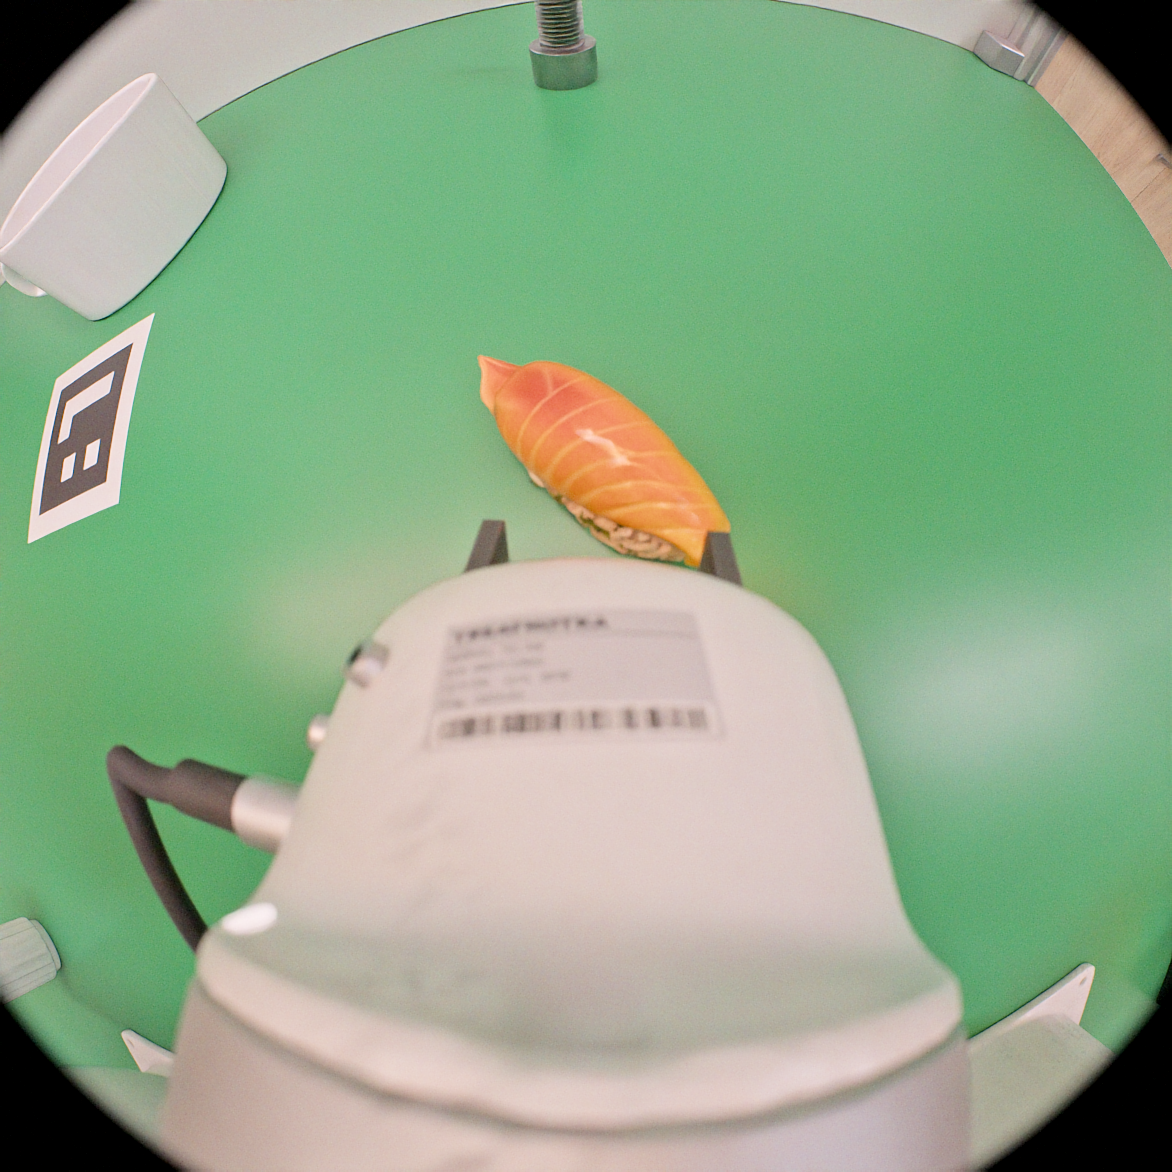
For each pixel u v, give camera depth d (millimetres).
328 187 153
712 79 152
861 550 121
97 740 127
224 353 144
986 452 122
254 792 53
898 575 120
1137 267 129
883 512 122
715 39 159
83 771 126
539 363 116
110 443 144
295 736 124
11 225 95
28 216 104
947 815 109
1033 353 126
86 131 104
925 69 154
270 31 143
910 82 151
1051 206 136
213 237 156
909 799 111
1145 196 306
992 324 128
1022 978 94
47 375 158
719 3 168
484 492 129
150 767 55
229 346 144
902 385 127
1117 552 114
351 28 165
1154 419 118
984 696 113
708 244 137
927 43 161
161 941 115
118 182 104
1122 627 110
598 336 134
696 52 157
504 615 53
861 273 133
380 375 137
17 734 131
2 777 129
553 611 52
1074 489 118
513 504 128
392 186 150
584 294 136
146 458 141
